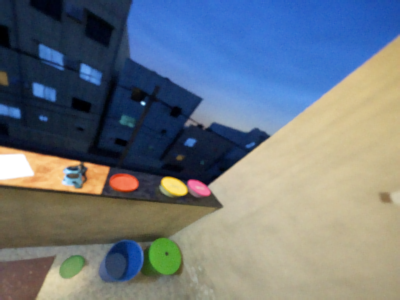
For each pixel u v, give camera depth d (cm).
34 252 83.2
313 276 43.4
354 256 38.4
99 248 99.2
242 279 59.9
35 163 52.5
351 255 38.9
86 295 75.5
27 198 49.2
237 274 62.3
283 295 47.6
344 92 52.6
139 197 58.7
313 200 49.5
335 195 45.4
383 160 39.8
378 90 45.4
